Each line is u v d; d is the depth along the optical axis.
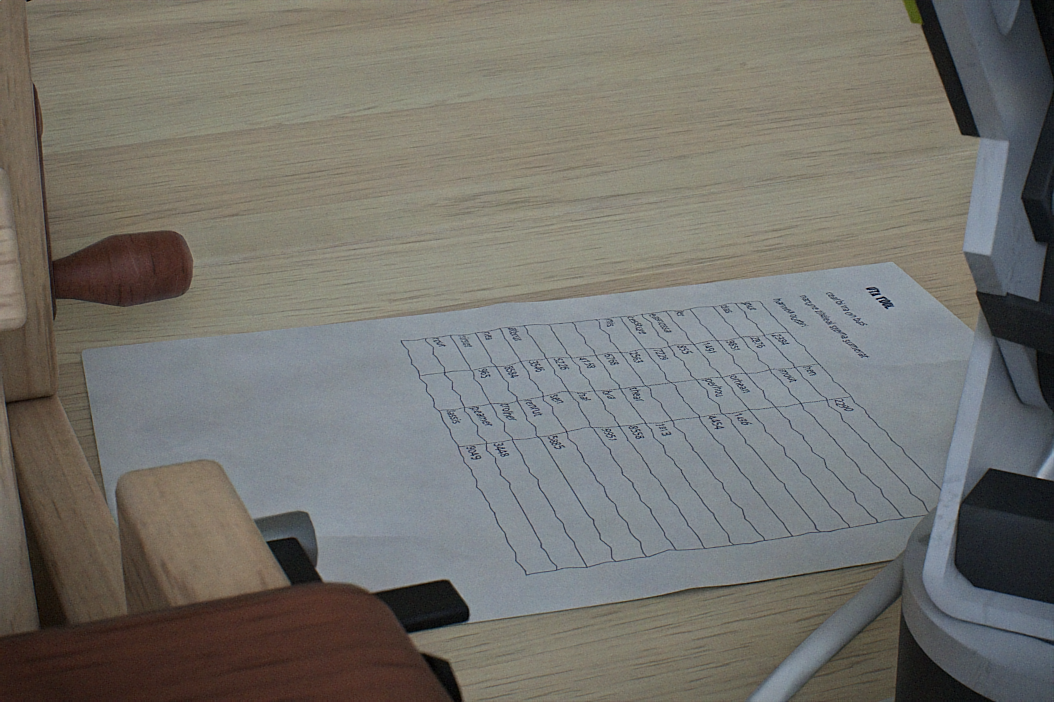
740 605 0.580
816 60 1.077
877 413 0.692
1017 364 0.401
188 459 0.664
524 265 0.820
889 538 0.613
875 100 1.013
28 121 0.508
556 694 0.539
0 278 0.418
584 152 0.945
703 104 1.009
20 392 0.525
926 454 0.663
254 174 0.921
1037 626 0.384
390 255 0.830
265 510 0.633
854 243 0.838
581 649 0.560
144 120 0.994
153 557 0.320
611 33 1.127
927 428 0.681
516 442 0.676
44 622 0.476
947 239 0.841
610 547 0.611
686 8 1.174
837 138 0.960
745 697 0.537
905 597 0.409
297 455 0.667
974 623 0.392
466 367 0.730
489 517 0.629
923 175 0.912
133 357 0.738
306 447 0.673
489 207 0.880
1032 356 0.399
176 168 0.929
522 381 0.718
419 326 0.763
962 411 0.396
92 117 0.999
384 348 0.745
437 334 0.757
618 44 1.107
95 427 0.686
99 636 0.245
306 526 0.344
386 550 0.610
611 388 0.713
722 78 1.049
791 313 0.771
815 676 0.546
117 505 0.343
